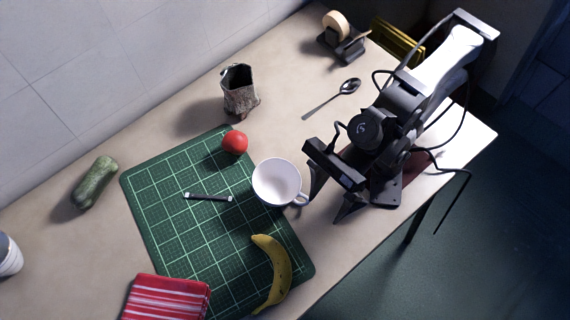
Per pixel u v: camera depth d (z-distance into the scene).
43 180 1.124
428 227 1.797
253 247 1.005
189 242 1.020
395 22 1.823
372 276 1.719
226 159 1.115
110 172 1.083
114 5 0.936
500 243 1.749
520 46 1.685
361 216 1.027
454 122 1.129
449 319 1.631
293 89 1.207
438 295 1.672
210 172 1.101
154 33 1.052
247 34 1.271
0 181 1.040
